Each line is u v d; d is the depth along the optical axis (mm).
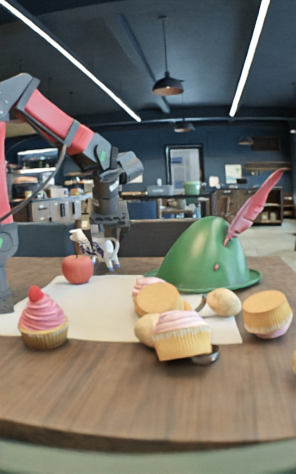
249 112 8135
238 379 332
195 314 377
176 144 10148
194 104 8046
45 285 740
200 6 2723
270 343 411
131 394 317
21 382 336
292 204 9828
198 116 8365
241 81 4911
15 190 4253
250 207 741
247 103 7805
